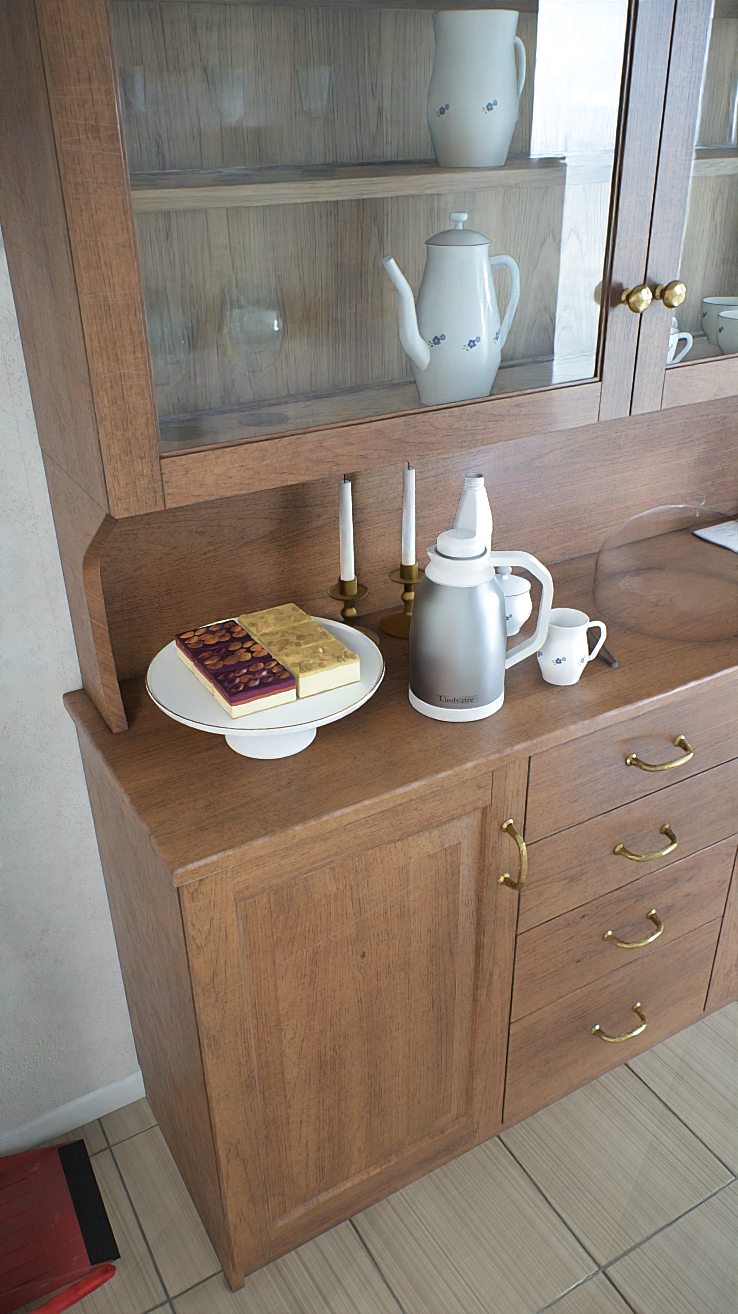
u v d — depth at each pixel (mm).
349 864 1270
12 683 1414
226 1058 1294
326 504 1533
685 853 1650
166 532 1419
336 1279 1577
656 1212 1662
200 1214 1653
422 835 1317
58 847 1566
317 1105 1435
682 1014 1883
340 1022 1383
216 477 1089
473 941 1471
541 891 1491
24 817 1513
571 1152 1760
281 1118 1410
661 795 1545
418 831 1300
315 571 1574
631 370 1324
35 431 1286
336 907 1282
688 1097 1854
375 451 1177
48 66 855
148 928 1390
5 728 1437
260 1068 1349
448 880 1373
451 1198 1691
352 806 1206
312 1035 1364
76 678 1460
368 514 1579
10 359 1235
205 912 1171
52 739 1482
